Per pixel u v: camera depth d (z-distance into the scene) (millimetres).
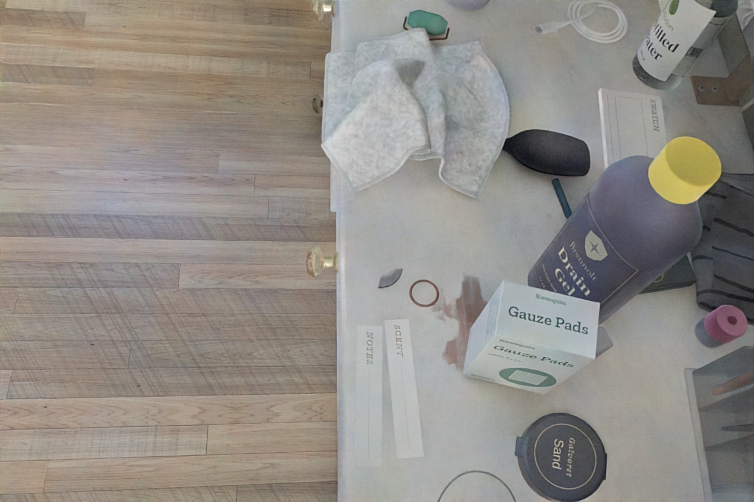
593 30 736
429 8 712
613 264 450
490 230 606
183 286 1321
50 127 1426
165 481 1165
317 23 1663
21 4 1551
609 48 728
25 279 1279
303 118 1535
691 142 387
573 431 520
